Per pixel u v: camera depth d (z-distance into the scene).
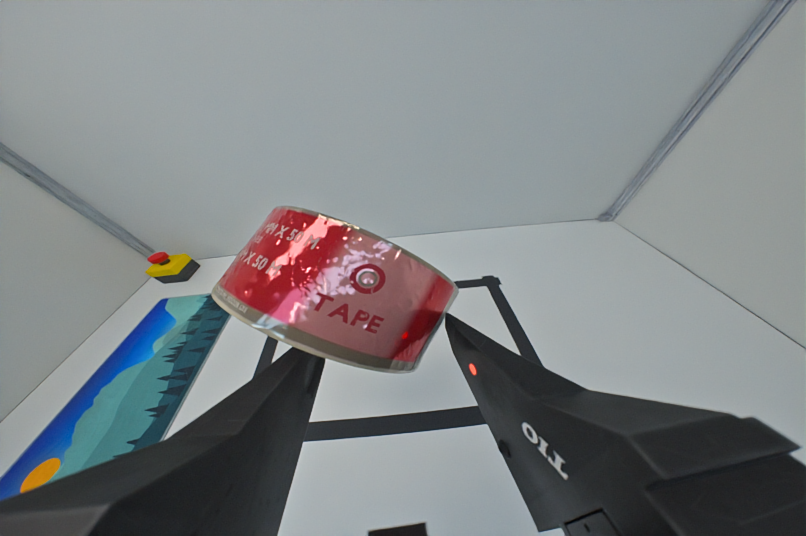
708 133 0.357
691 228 0.404
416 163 0.423
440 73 0.310
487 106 0.350
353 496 0.222
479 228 0.578
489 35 0.279
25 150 0.333
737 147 0.327
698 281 0.396
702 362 0.290
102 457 0.258
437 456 0.243
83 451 0.263
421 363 0.328
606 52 0.299
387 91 0.324
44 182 0.363
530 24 0.272
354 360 0.071
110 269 0.459
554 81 0.326
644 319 0.348
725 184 0.348
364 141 0.382
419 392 0.298
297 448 0.069
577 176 0.469
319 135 0.367
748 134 0.313
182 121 0.328
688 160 0.391
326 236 0.072
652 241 0.479
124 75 0.277
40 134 0.318
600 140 0.406
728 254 0.358
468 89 0.329
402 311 0.078
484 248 0.518
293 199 0.464
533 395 0.052
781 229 0.297
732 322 0.329
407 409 0.283
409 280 0.078
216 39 0.260
